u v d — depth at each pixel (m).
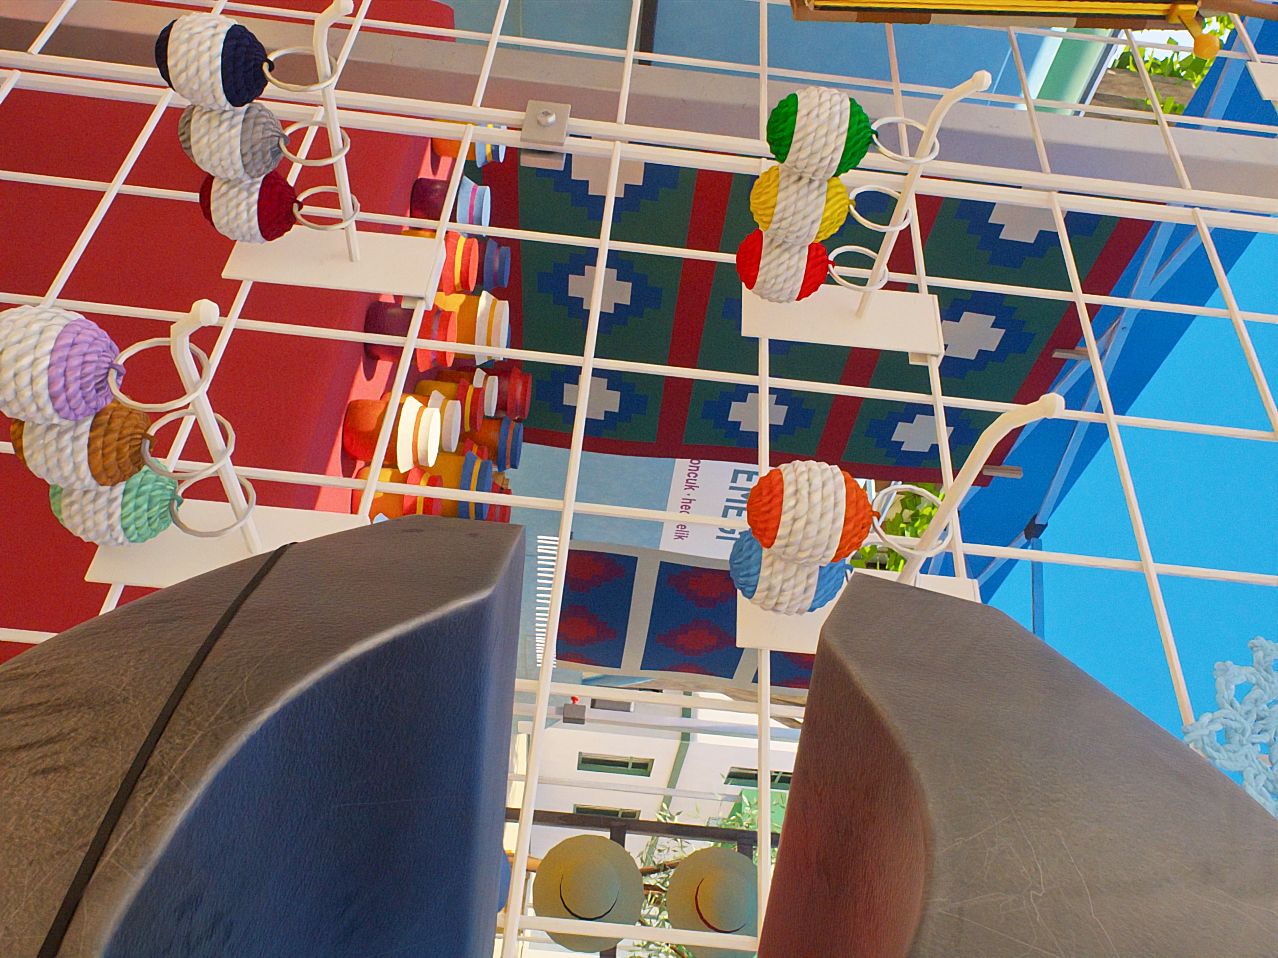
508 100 0.666
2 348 0.278
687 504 3.597
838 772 0.074
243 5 0.576
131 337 1.026
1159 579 2.259
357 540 0.091
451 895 0.088
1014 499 2.583
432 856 0.083
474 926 0.097
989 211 1.803
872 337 0.456
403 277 0.452
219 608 0.070
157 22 0.653
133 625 0.066
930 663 0.078
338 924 0.072
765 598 0.344
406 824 0.078
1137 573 2.324
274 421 0.987
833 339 0.454
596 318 0.453
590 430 2.339
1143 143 0.670
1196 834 0.057
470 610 0.079
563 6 2.170
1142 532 0.410
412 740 0.076
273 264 0.451
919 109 0.671
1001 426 0.284
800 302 0.466
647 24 2.174
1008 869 0.051
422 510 1.163
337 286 0.446
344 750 0.067
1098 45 2.628
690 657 3.243
